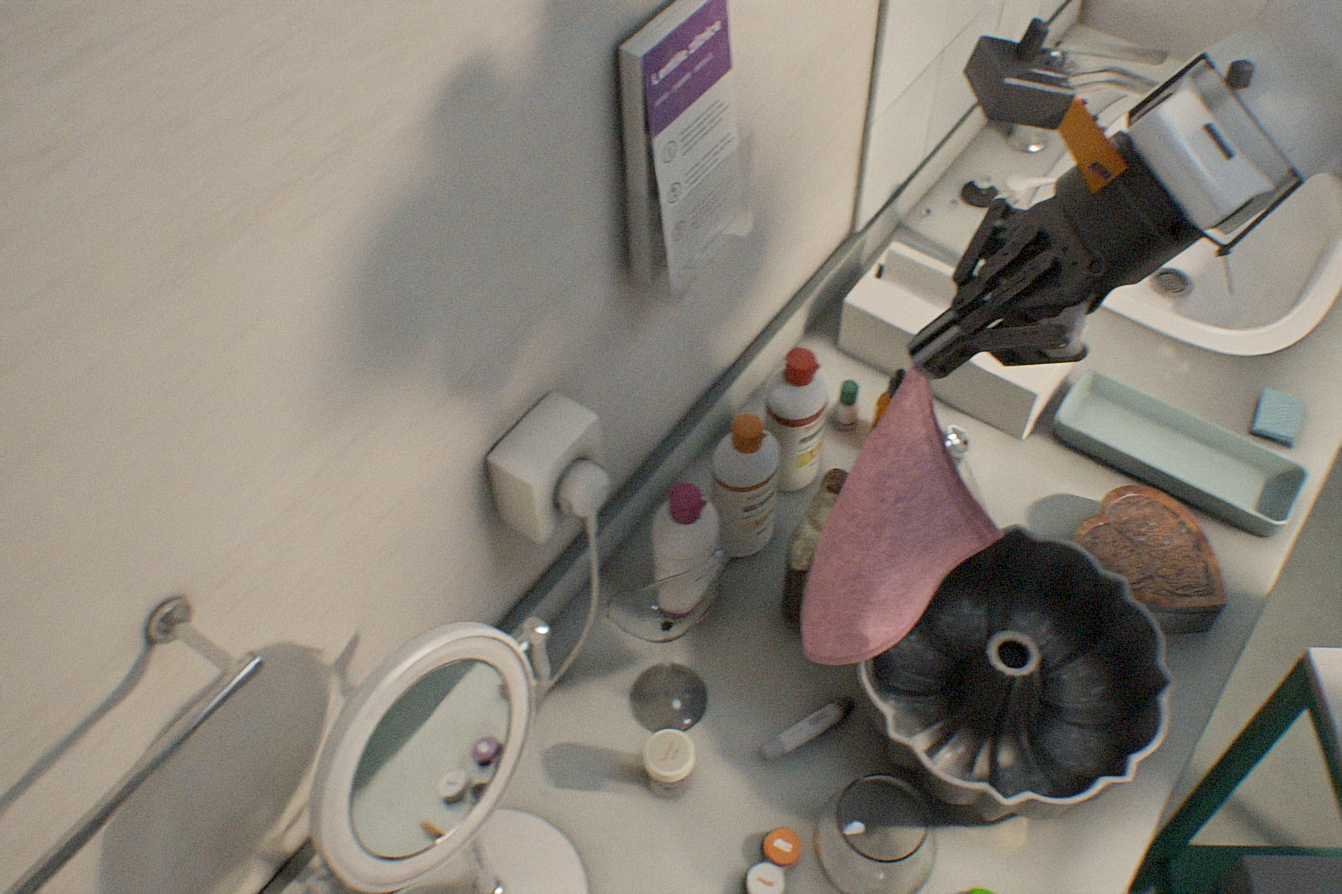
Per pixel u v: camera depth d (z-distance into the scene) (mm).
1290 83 615
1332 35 600
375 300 742
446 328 818
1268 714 1271
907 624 948
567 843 1024
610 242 949
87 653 674
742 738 1096
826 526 916
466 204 773
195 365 642
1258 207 647
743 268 1191
